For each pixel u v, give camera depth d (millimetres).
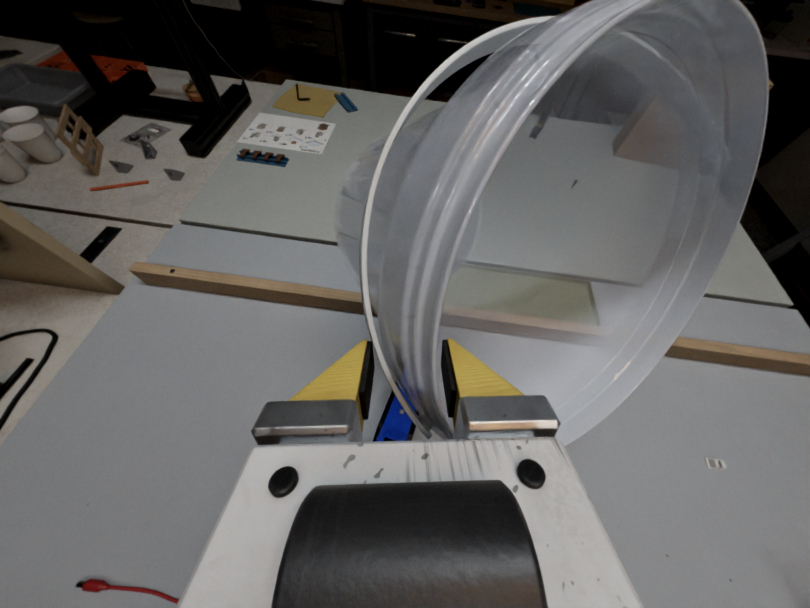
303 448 71
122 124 768
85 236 576
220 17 1975
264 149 729
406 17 1517
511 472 66
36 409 399
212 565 52
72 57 695
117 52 2374
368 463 68
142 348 452
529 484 63
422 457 69
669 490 406
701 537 381
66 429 390
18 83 804
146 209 624
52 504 349
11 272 488
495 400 88
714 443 443
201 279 477
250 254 560
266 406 86
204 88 714
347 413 84
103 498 356
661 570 360
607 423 446
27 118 689
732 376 503
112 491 360
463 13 1463
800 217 1792
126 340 456
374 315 512
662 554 369
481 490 54
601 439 434
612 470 413
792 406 484
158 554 334
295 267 552
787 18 1469
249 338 473
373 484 58
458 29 1525
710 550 375
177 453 385
